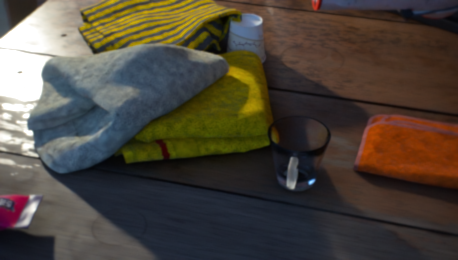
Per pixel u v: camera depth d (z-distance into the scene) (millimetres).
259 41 931
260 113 778
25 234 665
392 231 672
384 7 773
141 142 761
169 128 752
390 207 702
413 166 743
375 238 664
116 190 720
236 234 667
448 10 773
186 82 790
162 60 794
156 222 680
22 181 732
